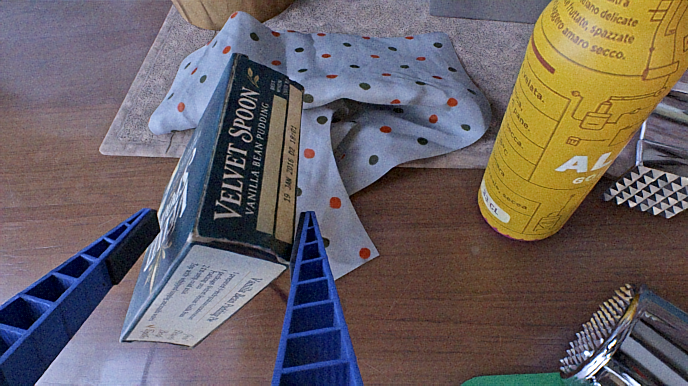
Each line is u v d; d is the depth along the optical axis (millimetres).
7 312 102
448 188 279
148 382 235
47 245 289
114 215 297
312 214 147
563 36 147
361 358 229
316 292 114
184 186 153
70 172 322
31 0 456
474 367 221
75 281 111
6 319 102
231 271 132
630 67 139
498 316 233
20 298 105
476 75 325
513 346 225
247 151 141
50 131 348
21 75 390
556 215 222
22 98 373
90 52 398
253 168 139
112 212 298
